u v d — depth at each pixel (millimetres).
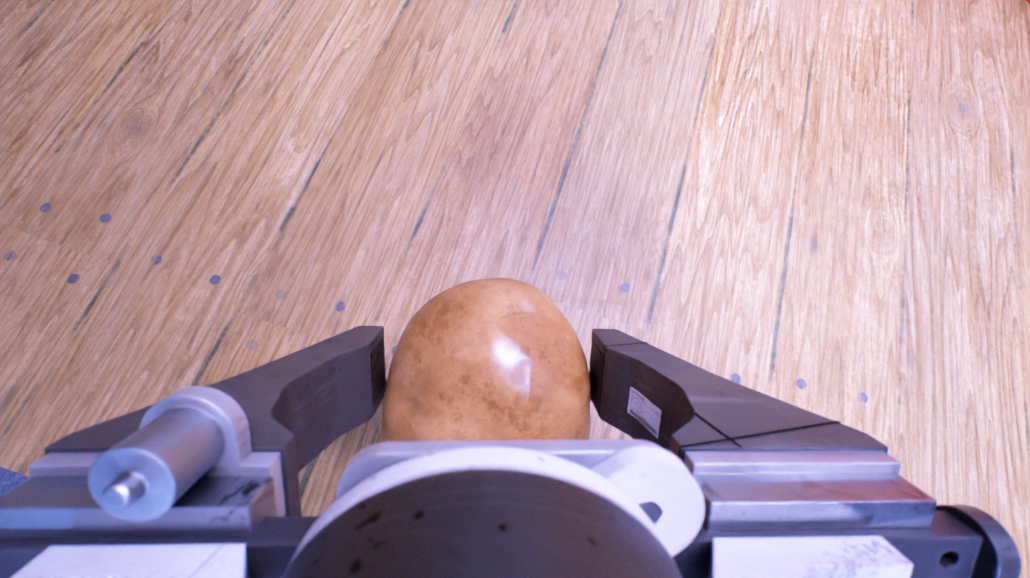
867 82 271
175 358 195
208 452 72
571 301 215
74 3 252
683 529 61
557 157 240
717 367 209
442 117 243
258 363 197
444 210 226
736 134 252
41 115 228
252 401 99
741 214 236
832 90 267
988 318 226
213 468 77
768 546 72
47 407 186
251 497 72
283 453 82
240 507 70
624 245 226
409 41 258
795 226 236
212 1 259
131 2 255
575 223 228
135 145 226
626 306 216
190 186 221
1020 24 295
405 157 234
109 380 191
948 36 287
